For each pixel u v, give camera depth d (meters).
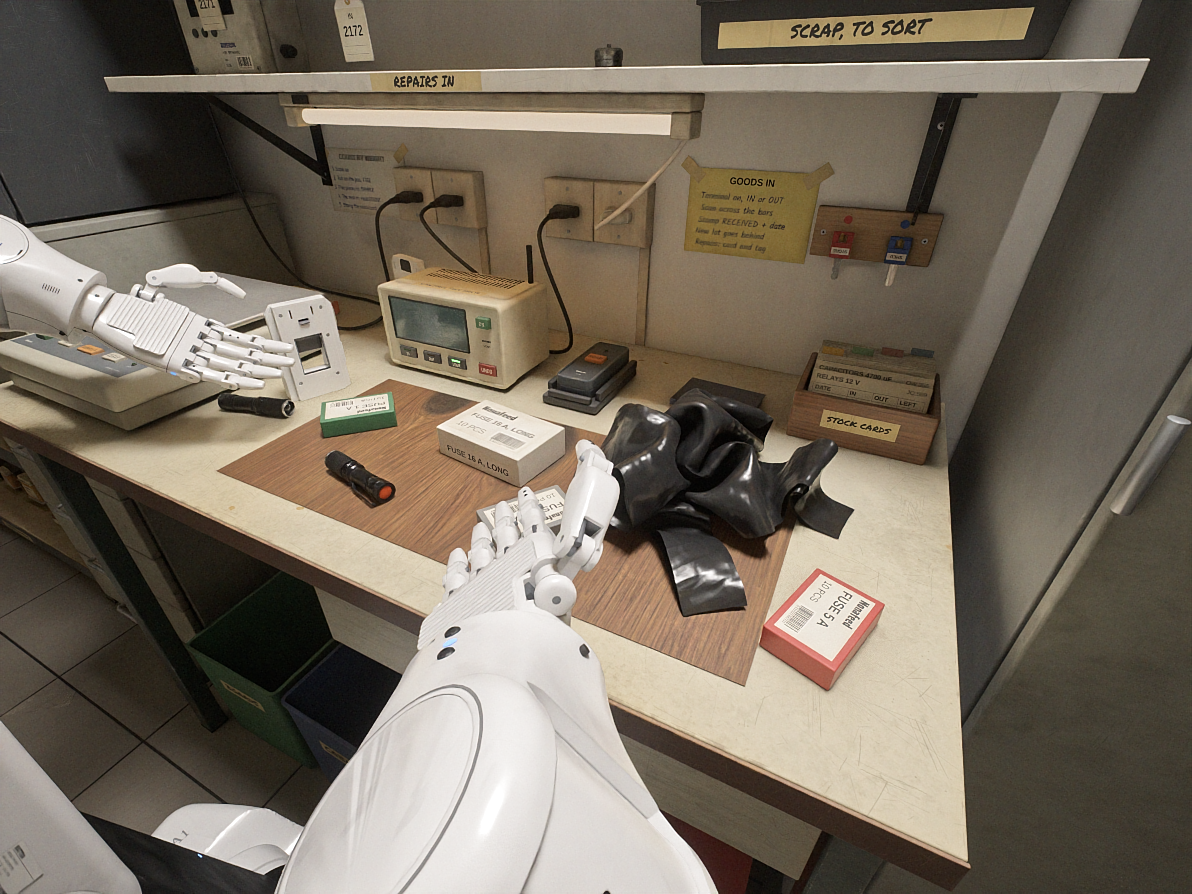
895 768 0.346
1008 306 0.680
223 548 1.217
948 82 0.408
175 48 0.942
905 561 0.499
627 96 0.556
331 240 1.144
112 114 0.890
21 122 0.801
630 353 0.894
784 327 0.814
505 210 0.929
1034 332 0.557
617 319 0.932
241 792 1.094
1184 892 0.426
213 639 1.109
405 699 0.162
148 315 0.593
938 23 0.418
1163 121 0.393
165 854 0.438
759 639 0.428
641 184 0.785
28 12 0.781
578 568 0.244
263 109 1.061
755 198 0.747
